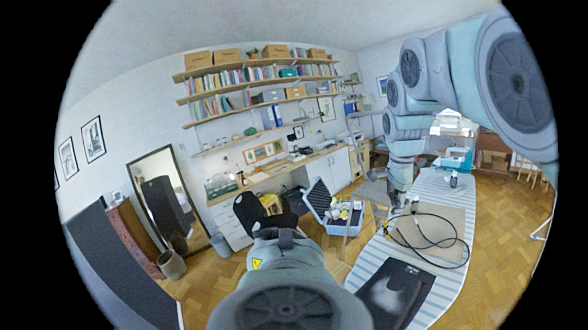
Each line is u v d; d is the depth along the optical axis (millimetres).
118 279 329
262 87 2147
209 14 948
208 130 1803
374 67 3083
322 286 66
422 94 131
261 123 2229
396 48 2451
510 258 399
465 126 1947
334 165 2395
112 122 931
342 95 3122
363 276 361
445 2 793
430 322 159
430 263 306
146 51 890
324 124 2925
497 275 401
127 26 389
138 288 473
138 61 932
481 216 1021
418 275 277
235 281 1239
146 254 1050
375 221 1418
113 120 937
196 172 1769
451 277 233
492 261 540
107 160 933
